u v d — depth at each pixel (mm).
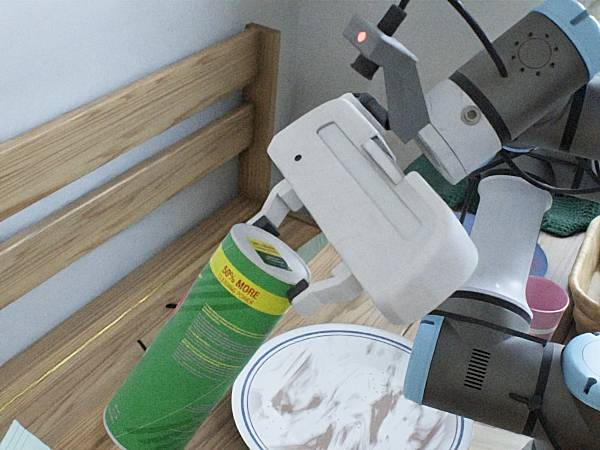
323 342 1022
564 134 634
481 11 1659
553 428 731
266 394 942
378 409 945
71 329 1452
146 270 1613
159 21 1437
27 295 1381
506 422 746
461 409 756
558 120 629
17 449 1150
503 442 915
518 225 805
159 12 1428
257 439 878
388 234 536
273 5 1755
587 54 552
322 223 571
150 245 1658
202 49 1581
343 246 549
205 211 1803
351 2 1794
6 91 1186
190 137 1579
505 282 781
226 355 576
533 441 802
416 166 1450
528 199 816
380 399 959
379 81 1845
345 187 579
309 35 1883
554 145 647
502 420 746
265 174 1809
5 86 1181
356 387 972
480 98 553
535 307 1054
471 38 1695
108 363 1390
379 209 555
